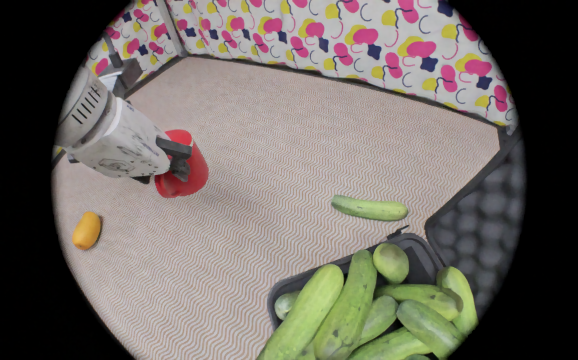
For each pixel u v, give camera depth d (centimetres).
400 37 60.3
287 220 48.7
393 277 27.7
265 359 19.8
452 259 29.3
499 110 58.0
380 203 44.5
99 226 49.6
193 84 90.1
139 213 53.2
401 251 26.1
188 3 88.3
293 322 22.9
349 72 80.2
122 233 50.1
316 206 50.2
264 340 35.3
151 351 34.3
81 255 46.9
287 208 50.5
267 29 81.6
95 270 44.5
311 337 22.4
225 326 37.1
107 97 17.9
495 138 57.8
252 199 52.9
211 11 84.7
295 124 67.9
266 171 57.7
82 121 14.6
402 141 59.9
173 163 28.2
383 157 57.0
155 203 54.7
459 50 53.8
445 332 19.4
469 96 60.9
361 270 27.1
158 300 40.3
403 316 23.0
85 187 60.7
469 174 51.3
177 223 50.7
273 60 92.6
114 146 18.6
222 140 66.5
